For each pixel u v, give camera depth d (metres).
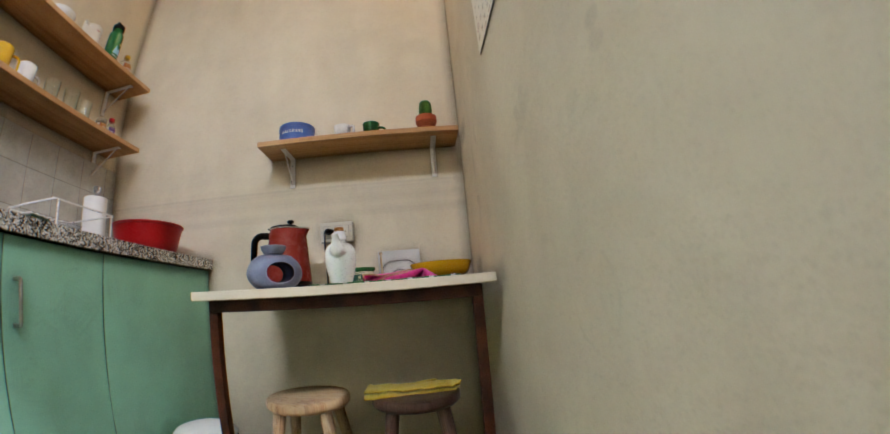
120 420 0.704
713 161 0.210
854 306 0.114
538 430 0.648
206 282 1.295
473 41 0.999
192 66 1.476
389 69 1.537
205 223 1.357
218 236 1.353
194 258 1.197
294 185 1.409
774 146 0.159
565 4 0.395
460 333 1.365
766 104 0.160
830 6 0.104
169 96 1.441
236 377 1.262
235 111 1.452
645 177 0.292
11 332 0.425
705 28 0.194
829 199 0.128
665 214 0.268
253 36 1.525
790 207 0.153
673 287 0.263
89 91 1.142
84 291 0.671
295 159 1.434
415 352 1.340
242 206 1.383
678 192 0.250
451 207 1.448
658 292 0.283
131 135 1.393
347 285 0.829
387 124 1.490
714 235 0.215
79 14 0.990
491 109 0.860
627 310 0.334
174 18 1.520
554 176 0.505
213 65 1.484
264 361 1.285
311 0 1.582
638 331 0.315
